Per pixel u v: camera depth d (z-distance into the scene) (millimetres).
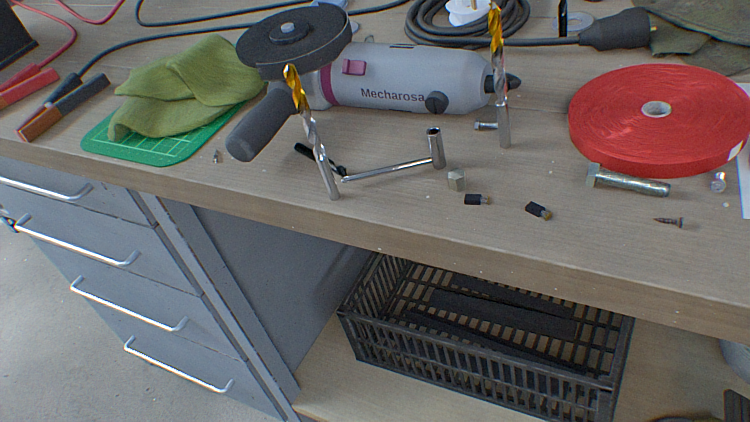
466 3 683
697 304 373
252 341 1030
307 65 556
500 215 455
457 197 481
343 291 1353
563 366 1073
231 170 579
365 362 1210
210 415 1436
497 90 477
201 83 667
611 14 636
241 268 1029
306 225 536
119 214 898
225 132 634
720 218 407
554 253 417
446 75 523
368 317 1081
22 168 962
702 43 544
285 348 1193
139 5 931
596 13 644
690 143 443
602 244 413
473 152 518
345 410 1144
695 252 391
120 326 1392
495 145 518
